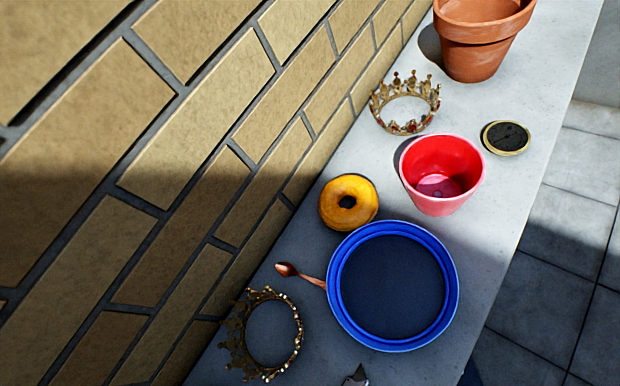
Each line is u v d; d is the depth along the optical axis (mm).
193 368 435
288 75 366
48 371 254
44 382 254
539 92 453
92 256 249
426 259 394
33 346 233
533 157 409
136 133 242
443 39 458
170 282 338
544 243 912
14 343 219
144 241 291
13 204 189
